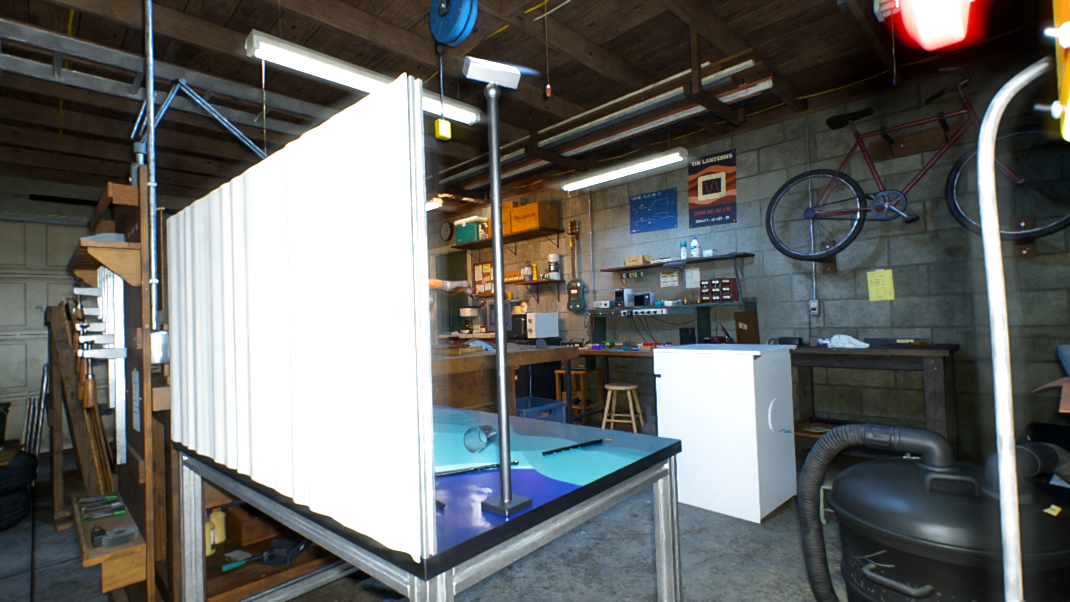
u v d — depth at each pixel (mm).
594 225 5075
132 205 1526
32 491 3383
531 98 3410
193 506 1415
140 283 1509
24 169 4511
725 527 2421
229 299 1090
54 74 2510
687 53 3087
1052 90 2785
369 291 704
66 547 2466
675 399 2774
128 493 1772
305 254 831
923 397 3203
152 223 1533
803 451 3661
